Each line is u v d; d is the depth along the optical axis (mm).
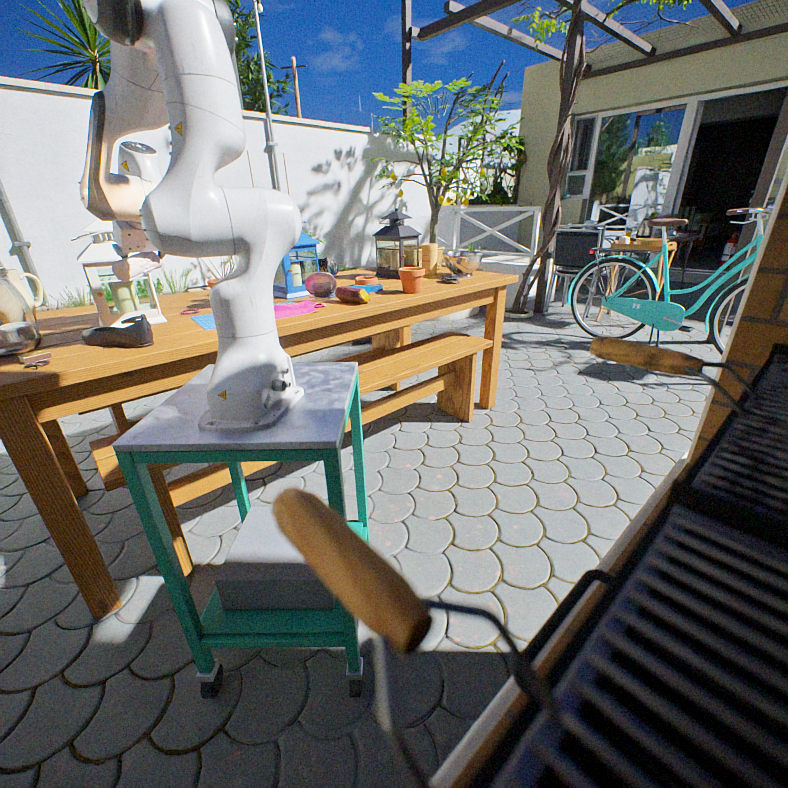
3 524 1521
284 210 681
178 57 565
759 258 551
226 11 657
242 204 648
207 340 1105
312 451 669
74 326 1273
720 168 8984
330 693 967
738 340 570
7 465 1883
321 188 3915
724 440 349
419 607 167
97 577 1117
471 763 324
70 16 4468
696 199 9453
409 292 1653
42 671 1027
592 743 151
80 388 975
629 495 1604
